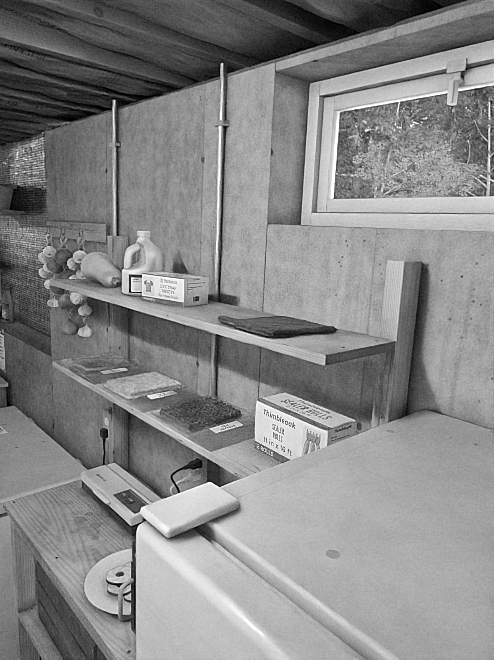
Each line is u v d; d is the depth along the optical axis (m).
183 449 1.682
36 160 2.724
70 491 1.804
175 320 1.145
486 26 0.907
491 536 0.566
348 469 0.711
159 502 0.581
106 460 2.141
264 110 1.258
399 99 1.149
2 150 3.127
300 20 1.096
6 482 1.942
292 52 1.271
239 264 1.383
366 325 1.090
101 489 1.689
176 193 1.575
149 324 1.771
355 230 1.088
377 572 0.496
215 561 0.507
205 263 1.497
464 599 0.465
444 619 0.439
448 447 0.802
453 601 0.461
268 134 1.255
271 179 1.273
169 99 1.556
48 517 1.640
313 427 0.972
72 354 2.309
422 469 0.721
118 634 1.186
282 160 1.286
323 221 1.310
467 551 0.536
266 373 1.342
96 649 1.387
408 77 1.104
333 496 0.636
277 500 0.620
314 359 0.842
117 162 1.834
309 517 0.587
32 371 2.743
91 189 2.011
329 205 1.313
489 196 1.014
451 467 0.732
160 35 1.212
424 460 0.751
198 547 0.528
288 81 1.254
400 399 1.007
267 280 1.306
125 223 1.832
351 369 1.131
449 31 0.936
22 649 1.813
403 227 1.141
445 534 0.565
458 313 0.935
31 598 1.802
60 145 2.194
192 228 1.529
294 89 1.272
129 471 1.970
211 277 1.482
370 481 0.679
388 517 0.594
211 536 0.568
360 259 1.086
